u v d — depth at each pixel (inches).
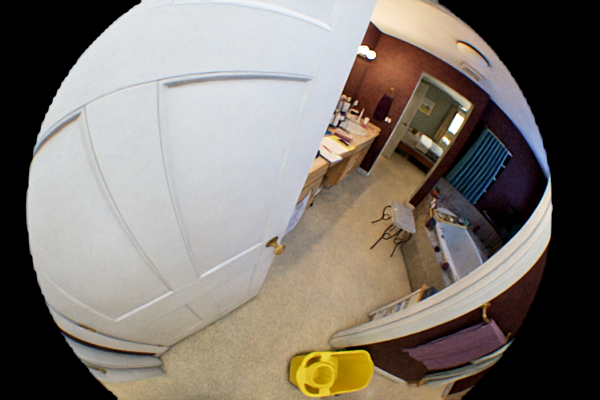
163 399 24.83
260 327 53.08
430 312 23.62
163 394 26.48
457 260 84.89
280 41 8.51
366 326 41.03
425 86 104.51
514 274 10.69
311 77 12.49
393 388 40.52
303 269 71.17
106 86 4.28
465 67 40.14
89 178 6.52
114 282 12.02
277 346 49.77
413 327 26.42
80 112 3.93
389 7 28.56
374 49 75.97
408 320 27.91
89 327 10.74
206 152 11.79
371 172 133.48
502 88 24.98
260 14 6.22
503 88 24.03
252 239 26.55
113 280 11.81
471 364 17.90
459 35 18.17
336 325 58.28
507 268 11.98
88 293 9.59
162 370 32.72
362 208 103.19
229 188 16.05
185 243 16.67
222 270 26.96
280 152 17.53
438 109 184.39
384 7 30.45
